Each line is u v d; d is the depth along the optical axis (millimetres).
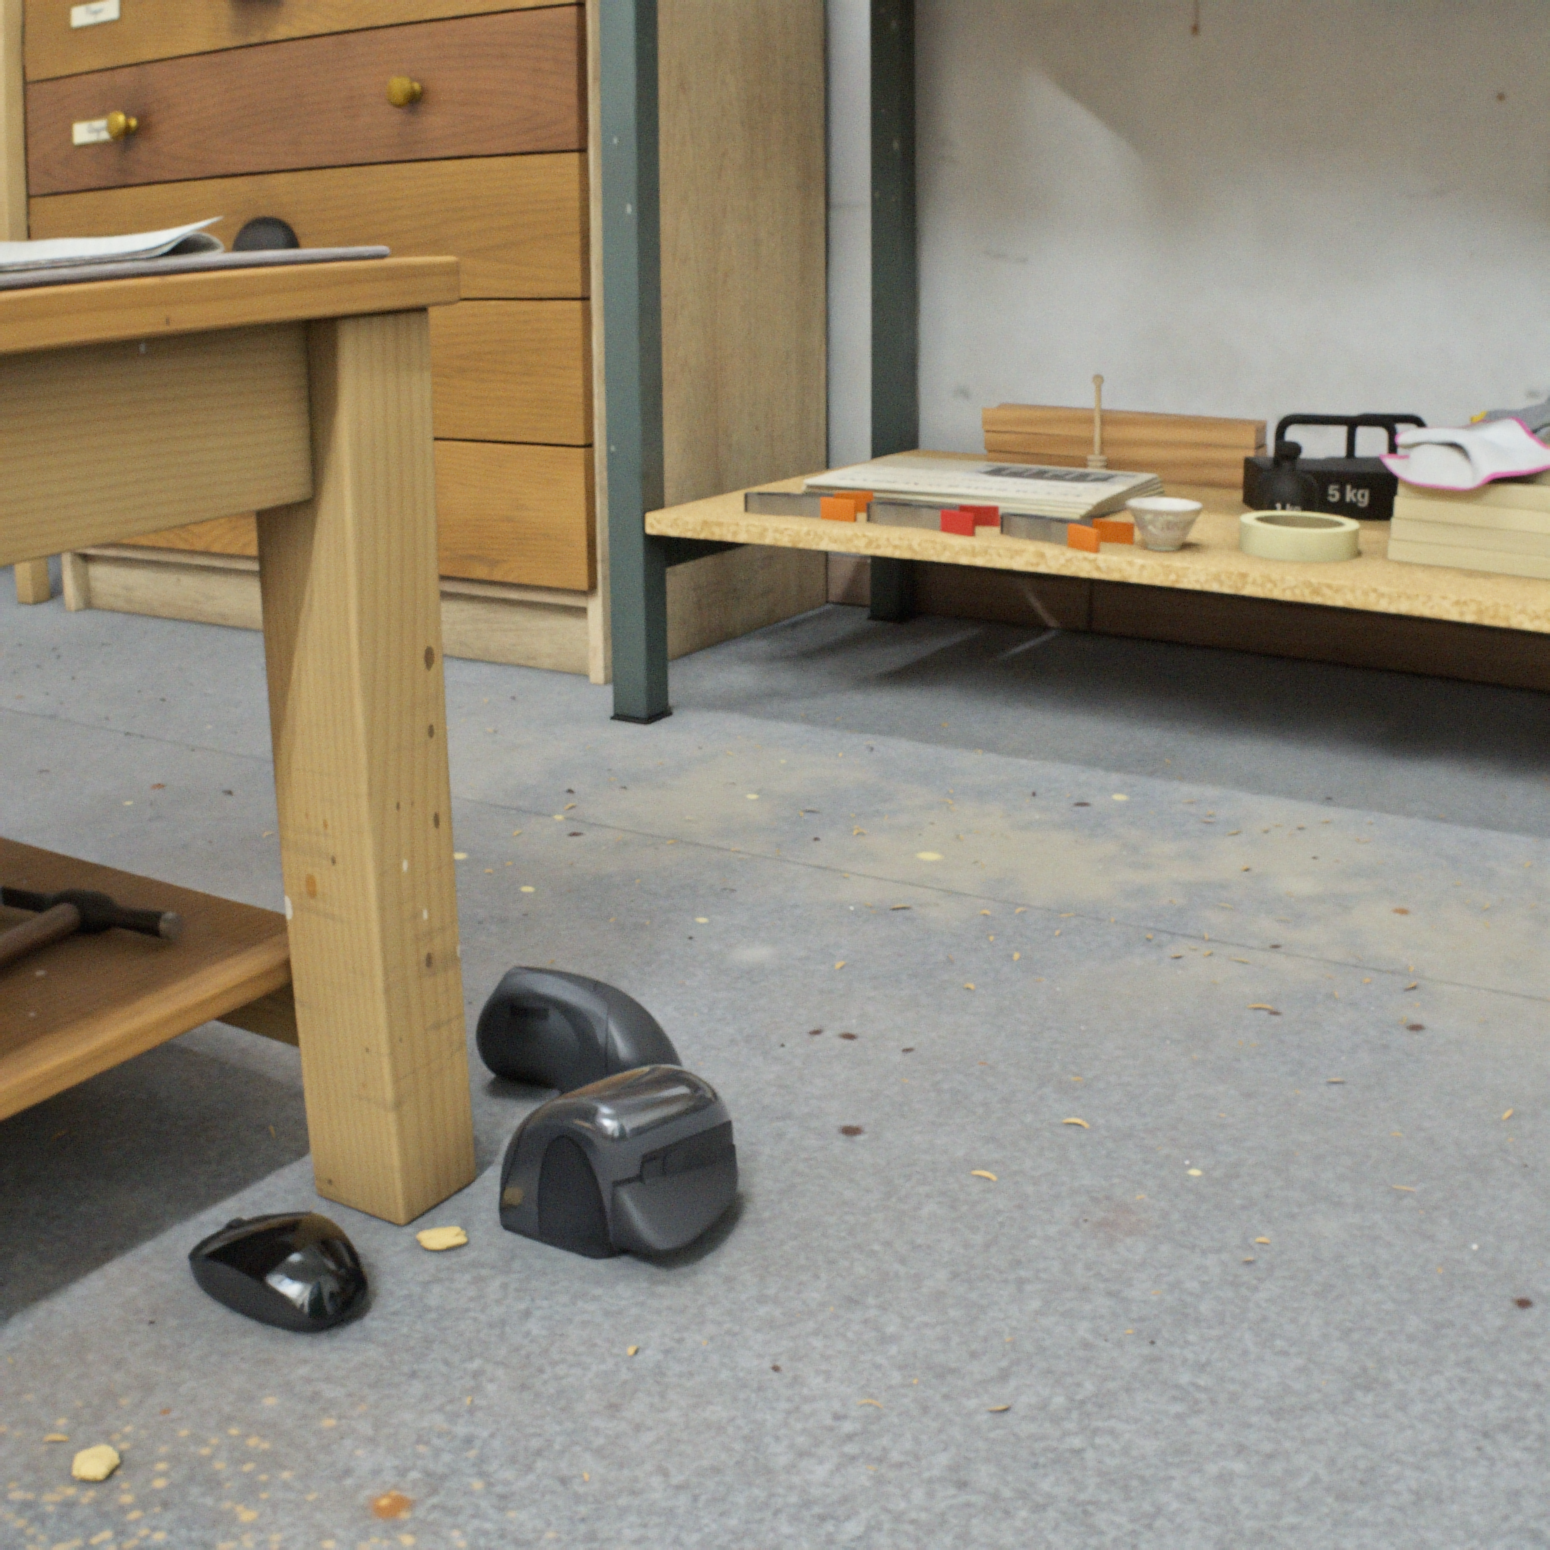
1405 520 1504
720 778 1634
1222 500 1828
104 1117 1015
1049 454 2003
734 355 2071
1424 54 1809
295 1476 714
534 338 1861
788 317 2157
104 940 919
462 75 1825
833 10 2139
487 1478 718
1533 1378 758
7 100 2234
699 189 1963
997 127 2077
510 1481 716
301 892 882
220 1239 840
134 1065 1081
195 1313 827
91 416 699
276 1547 670
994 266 2125
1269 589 1458
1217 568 1478
